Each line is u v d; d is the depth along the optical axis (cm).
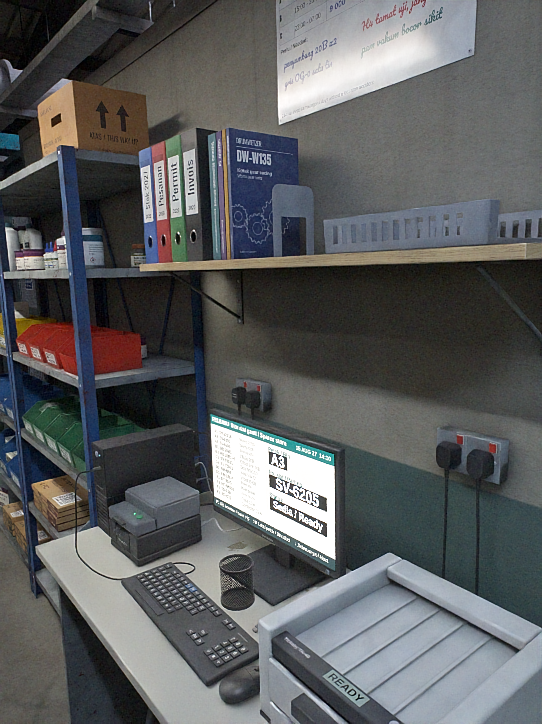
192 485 179.6
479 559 120.0
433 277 120.0
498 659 89.3
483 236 79.9
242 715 98.6
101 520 168.1
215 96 175.4
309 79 141.7
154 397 239.3
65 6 599.7
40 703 200.1
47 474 275.1
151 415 244.0
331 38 134.3
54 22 630.4
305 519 127.7
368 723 75.3
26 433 244.4
